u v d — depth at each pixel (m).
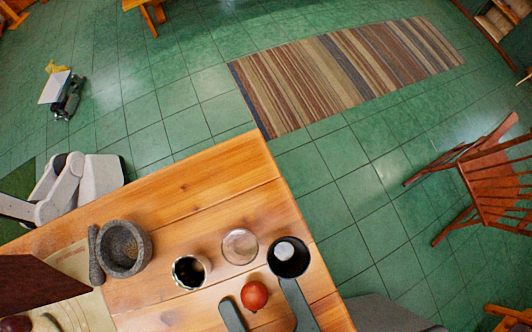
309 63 1.696
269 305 0.406
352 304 1.039
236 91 1.617
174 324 0.388
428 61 1.750
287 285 0.398
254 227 0.458
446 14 2.075
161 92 1.630
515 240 1.192
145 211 0.468
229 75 1.666
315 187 1.388
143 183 0.489
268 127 1.514
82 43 1.907
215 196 0.480
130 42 1.847
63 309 0.377
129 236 0.428
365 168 1.423
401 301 1.133
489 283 1.106
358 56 1.732
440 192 1.357
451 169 1.410
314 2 1.990
